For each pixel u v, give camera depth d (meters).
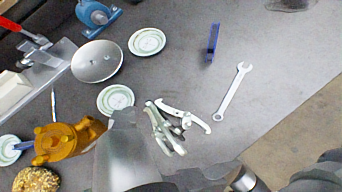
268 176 1.033
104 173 0.096
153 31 0.399
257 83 0.333
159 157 0.339
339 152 0.142
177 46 0.394
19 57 0.500
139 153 0.111
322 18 0.337
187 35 0.395
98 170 0.103
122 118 0.168
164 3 0.434
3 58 0.474
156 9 0.435
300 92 0.312
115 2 0.473
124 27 0.443
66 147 0.276
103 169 0.099
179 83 0.369
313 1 0.349
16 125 0.441
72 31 0.482
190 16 0.407
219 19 0.387
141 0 0.454
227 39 0.371
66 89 0.434
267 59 0.340
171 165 0.330
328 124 1.032
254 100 0.326
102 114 0.392
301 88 0.313
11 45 0.460
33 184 0.350
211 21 0.391
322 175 0.101
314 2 0.348
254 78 0.337
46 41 0.387
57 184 0.363
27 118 0.438
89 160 0.371
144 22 0.433
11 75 0.434
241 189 0.456
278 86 0.323
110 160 0.100
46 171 0.370
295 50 0.333
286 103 0.312
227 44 0.368
